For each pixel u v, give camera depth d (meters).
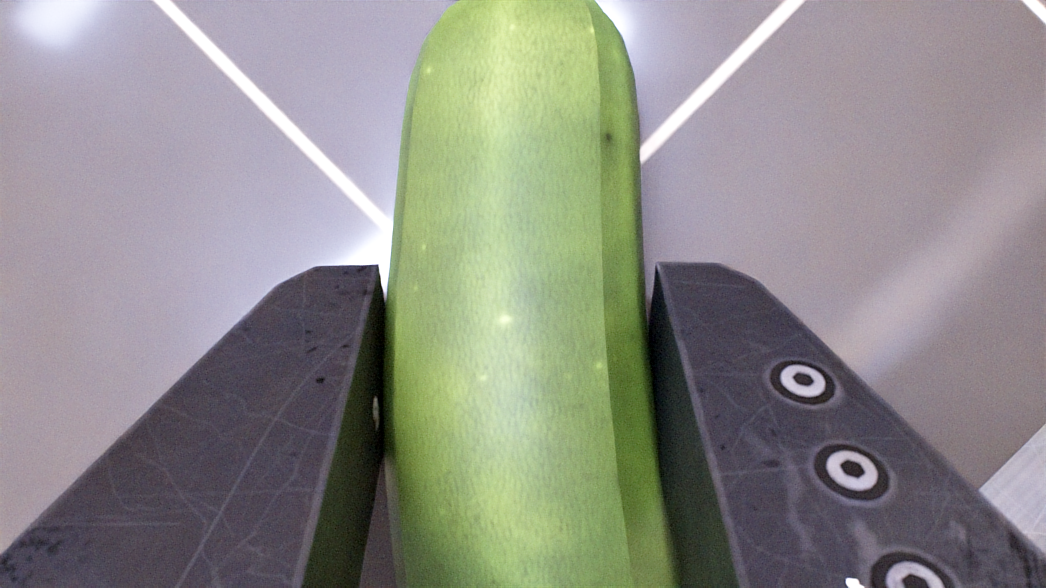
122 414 0.156
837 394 0.098
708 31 0.150
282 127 0.154
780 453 0.090
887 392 0.150
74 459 0.157
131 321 0.156
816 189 0.150
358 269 0.120
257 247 0.154
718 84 0.151
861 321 0.150
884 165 0.150
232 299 0.155
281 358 0.103
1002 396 0.149
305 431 0.092
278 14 0.153
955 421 0.150
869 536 0.081
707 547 0.089
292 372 0.101
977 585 0.076
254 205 0.154
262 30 0.154
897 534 0.081
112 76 0.155
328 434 0.092
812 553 0.079
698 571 0.094
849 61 0.149
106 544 0.080
